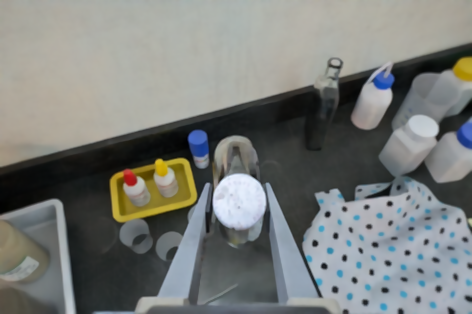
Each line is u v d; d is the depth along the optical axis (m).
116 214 0.627
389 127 0.762
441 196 0.668
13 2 0.418
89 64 0.519
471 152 0.606
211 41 0.557
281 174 0.701
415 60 0.762
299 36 0.610
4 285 0.587
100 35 0.487
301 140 0.747
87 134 0.636
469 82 0.696
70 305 0.524
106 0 0.450
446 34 0.740
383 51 0.718
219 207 0.173
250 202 0.172
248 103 0.702
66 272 0.551
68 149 0.646
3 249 0.495
